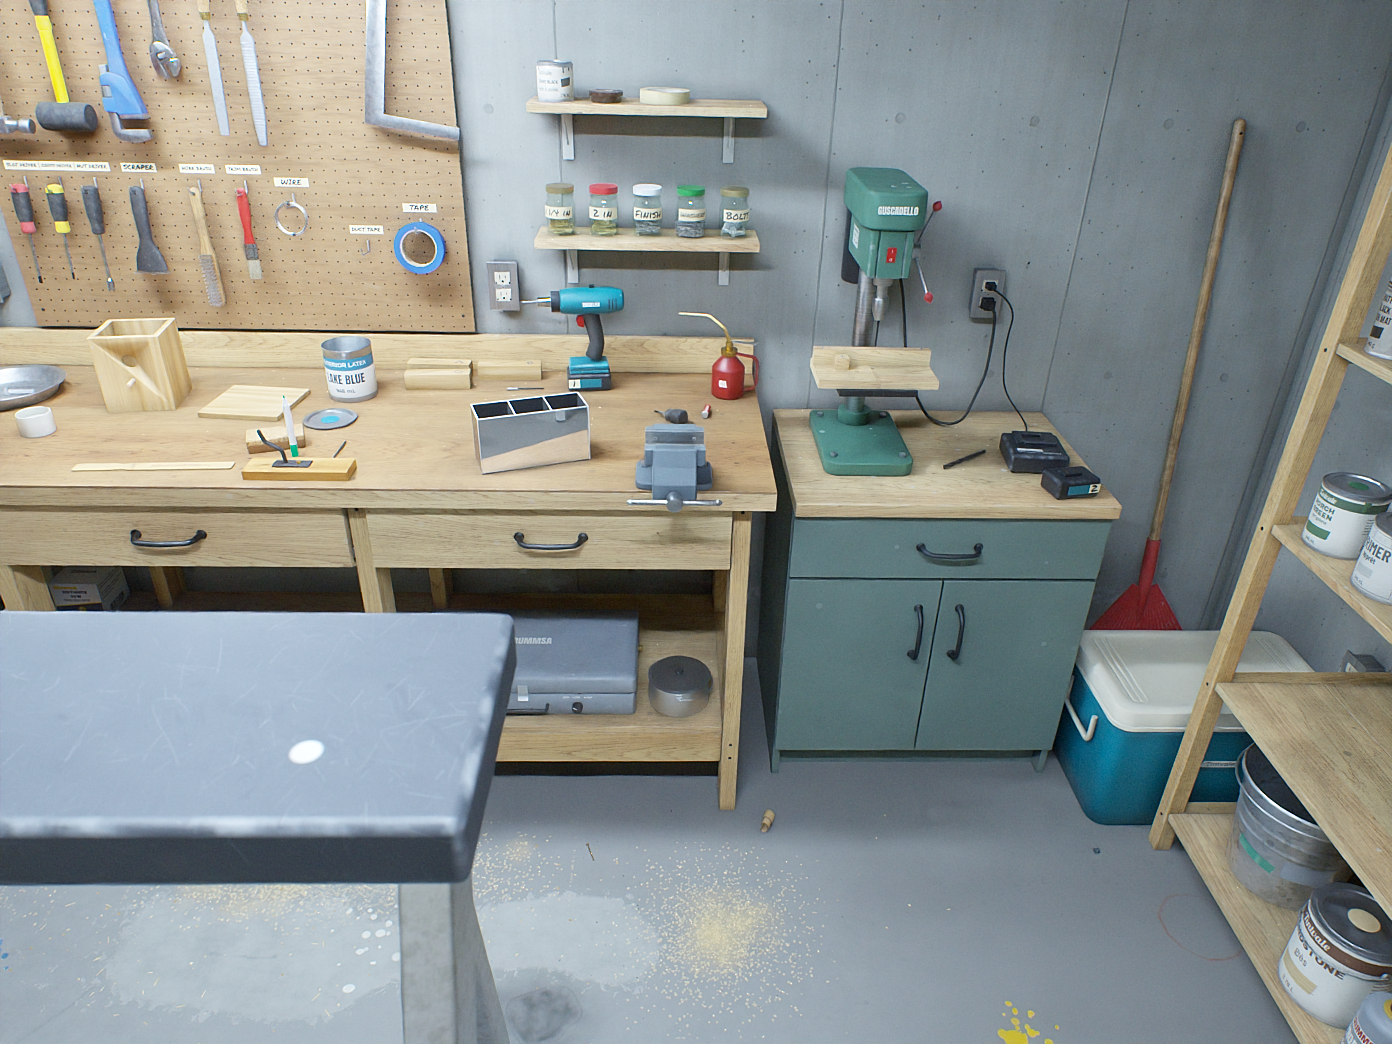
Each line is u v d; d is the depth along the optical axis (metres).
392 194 2.205
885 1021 1.897
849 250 2.202
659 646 2.529
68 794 0.364
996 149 2.215
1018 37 2.103
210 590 2.740
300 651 0.444
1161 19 2.093
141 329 2.178
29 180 2.171
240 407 2.153
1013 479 2.182
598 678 2.242
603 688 2.252
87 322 2.331
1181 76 2.149
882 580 2.183
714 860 2.233
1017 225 2.299
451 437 2.069
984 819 2.361
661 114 2.029
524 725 2.252
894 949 2.039
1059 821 2.361
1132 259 2.346
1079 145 2.215
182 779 0.372
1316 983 1.772
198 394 2.243
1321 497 1.751
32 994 1.905
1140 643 2.400
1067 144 2.213
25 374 2.287
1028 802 2.414
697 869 2.209
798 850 2.264
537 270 2.323
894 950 2.036
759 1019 1.895
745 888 2.166
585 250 2.303
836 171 2.229
